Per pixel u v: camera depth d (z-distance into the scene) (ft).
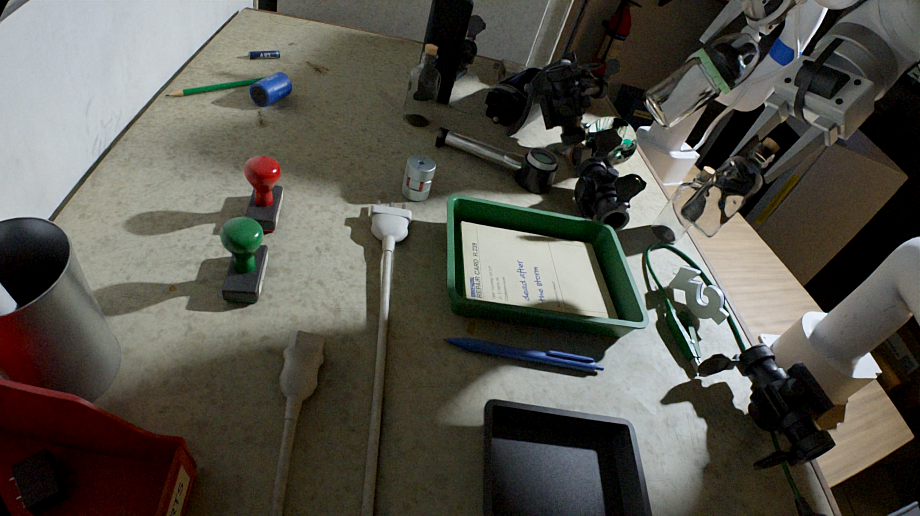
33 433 0.717
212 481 0.816
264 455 0.879
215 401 0.926
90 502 0.708
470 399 1.095
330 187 1.512
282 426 0.931
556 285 1.411
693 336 1.409
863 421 2.087
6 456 0.692
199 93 1.708
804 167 4.322
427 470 0.948
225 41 2.071
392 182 1.621
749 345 1.508
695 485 1.078
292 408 0.925
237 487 0.822
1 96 0.853
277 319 1.108
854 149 4.251
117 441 0.727
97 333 0.813
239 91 1.787
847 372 1.942
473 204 1.511
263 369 1.008
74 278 0.718
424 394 1.072
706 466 1.125
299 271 1.231
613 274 1.508
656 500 1.026
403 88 2.167
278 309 1.129
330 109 1.861
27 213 1.041
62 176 1.178
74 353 0.753
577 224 1.592
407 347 1.152
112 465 0.765
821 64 1.155
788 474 1.112
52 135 1.099
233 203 1.343
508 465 0.999
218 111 1.654
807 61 1.198
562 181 1.940
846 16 1.164
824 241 5.020
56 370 0.731
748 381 1.383
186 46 1.872
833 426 2.010
